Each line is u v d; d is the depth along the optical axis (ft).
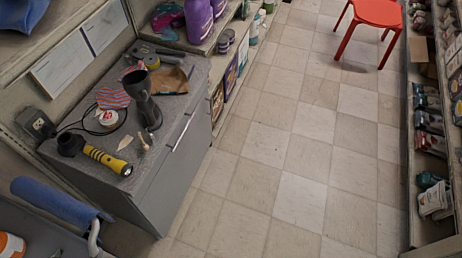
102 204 4.530
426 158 5.766
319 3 10.137
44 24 1.862
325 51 8.517
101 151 3.082
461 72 5.251
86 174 3.036
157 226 4.259
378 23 6.977
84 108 3.563
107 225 5.372
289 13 9.742
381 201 5.683
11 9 1.734
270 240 5.221
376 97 7.393
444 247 3.921
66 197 2.757
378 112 7.086
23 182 2.799
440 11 7.287
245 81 7.728
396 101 7.312
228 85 6.324
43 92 3.104
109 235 5.261
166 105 3.599
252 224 5.396
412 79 7.156
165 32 4.329
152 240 5.211
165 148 3.665
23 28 1.678
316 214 5.518
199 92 4.301
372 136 6.643
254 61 8.228
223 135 6.640
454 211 4.156
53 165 3.497
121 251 5.094
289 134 6.667
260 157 6.286
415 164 5.681
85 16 2.079
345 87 7.608
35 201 2.745
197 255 5.060
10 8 1.733
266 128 6.769
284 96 7.399
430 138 5.752
